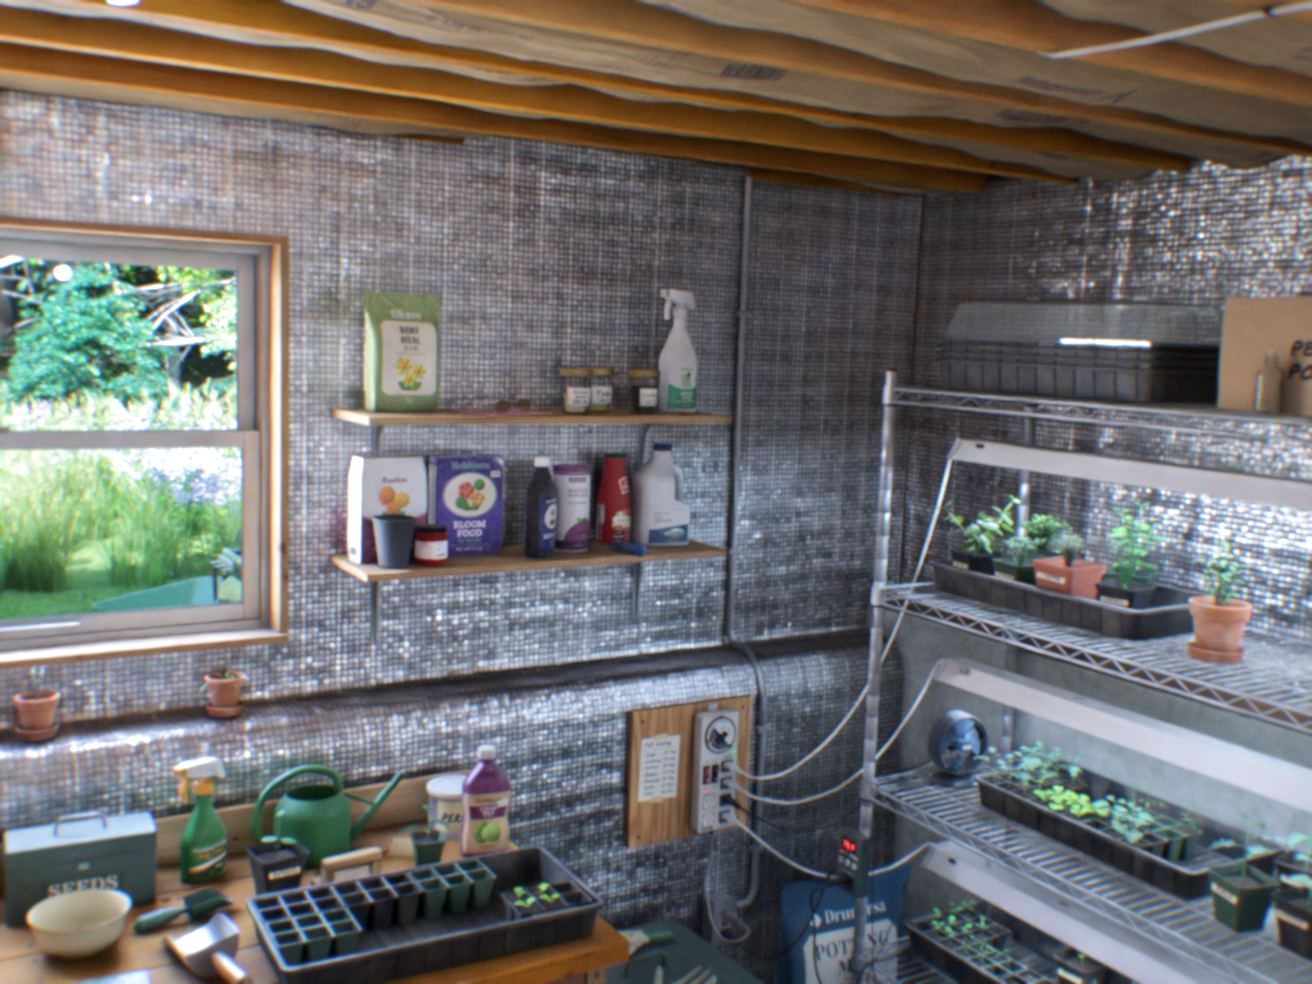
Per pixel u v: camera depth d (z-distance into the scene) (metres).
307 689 2.739
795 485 3.366
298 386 2.652
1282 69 1.926
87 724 2.507
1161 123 2.253
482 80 2.234
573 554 2.838
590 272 2.976
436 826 2.603
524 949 2.146
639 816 3.012
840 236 3.342
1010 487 3.240
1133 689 2.805
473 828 2.499
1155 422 2.869
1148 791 2.781
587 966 2.161
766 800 3.005
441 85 2.197
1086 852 2.488
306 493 2.686
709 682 3.109
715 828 3.087
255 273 2.699
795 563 3.395
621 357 3.045
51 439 2.492
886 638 3.475
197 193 2.508
